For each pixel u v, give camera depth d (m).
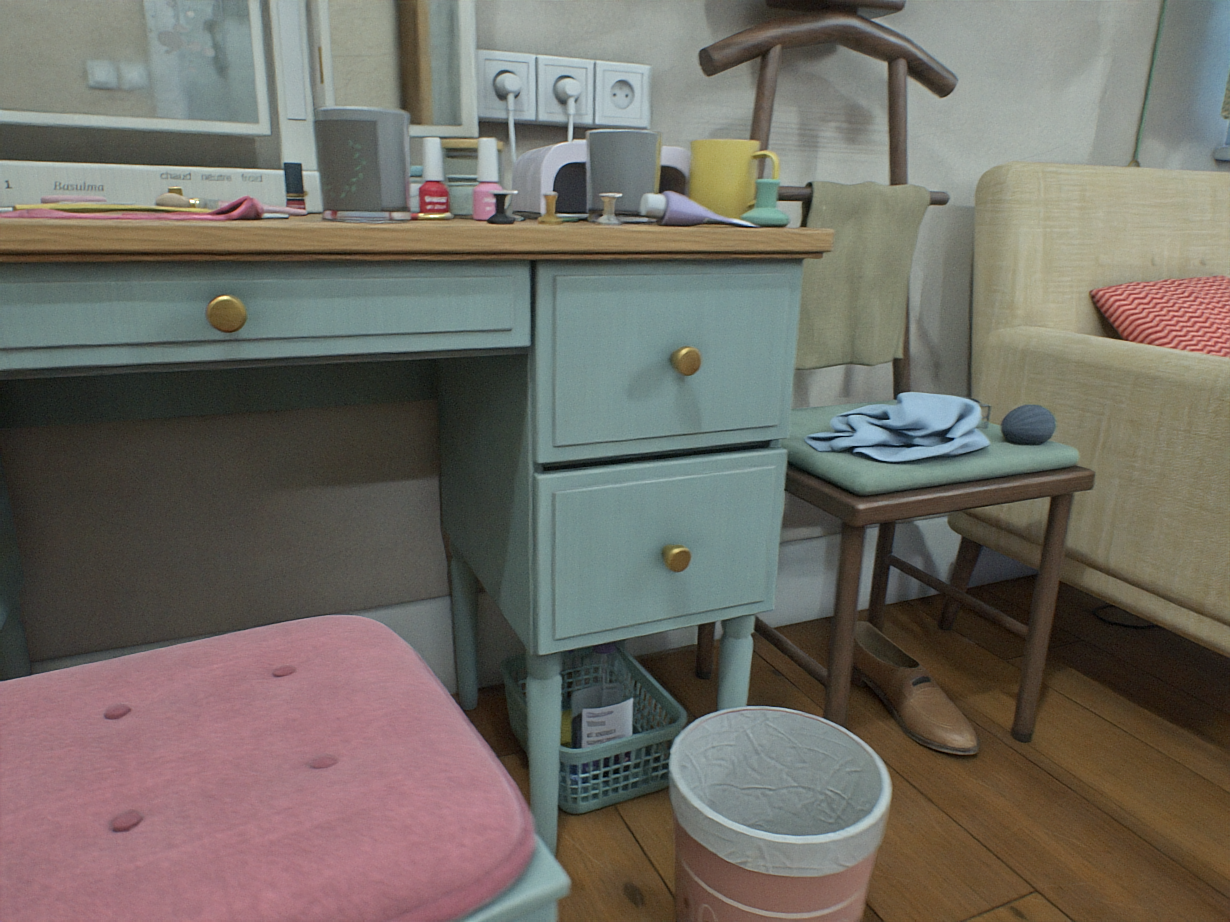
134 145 1.050
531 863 0.484
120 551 1.169
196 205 0.856
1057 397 1.357
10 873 0.404
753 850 0.760
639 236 0.825
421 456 1.305
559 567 0.910
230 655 0.600
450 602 1.379
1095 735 1.348
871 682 1.440
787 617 1.676
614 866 1.058
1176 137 1.772
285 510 1.244
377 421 1.263
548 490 0.882
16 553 1.076
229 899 0.402
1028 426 1.186
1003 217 1.435
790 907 0.777
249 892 0.407
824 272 1.262
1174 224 1.567
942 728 1.296
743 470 0.973
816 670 1.174
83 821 0.443
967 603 1.399
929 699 1.345
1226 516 1.140
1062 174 1.447
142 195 0.970
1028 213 1.424
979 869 1.067
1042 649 1.279
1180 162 1.797
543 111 1.189
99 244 0.650
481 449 1.058
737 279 0.902
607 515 0.916
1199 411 1.158
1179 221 1.571
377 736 0.516
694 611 0.999
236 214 0.715
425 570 1.358
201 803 0.455
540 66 1.171
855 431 1.164
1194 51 1.726
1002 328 1.460
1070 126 1.648
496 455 0.998
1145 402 1.226
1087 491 1.324
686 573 0.980
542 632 0.926
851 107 1.442
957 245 1.615
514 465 0.935
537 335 0.833
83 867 0.410
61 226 0.637
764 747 0.957
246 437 1.195
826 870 0.762
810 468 1.137
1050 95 1.607
